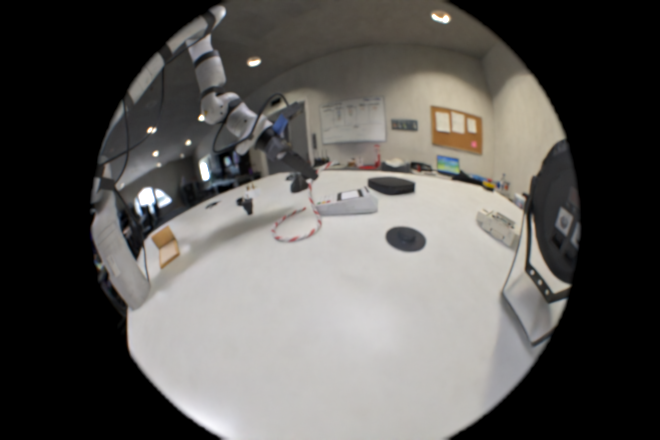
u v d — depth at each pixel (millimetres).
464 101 971
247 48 686
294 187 544
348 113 1861
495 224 186
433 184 603
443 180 707
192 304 112
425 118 1438
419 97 1306
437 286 140
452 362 52
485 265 139
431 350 74
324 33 764
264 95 2176
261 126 218
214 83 131
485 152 1164
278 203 469
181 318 84
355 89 1616
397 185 444
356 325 117
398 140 1785
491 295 93
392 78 1303
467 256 169
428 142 1594
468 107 986
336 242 250
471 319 82
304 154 2598
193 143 3792
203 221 396
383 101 1558
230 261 209
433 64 857
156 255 191
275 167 3410
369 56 1187
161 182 3776
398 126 1672
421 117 1459
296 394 52
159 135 1282
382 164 1625
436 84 1056
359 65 1345
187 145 3557
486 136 1037
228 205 533
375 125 1803
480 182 814
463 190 519
